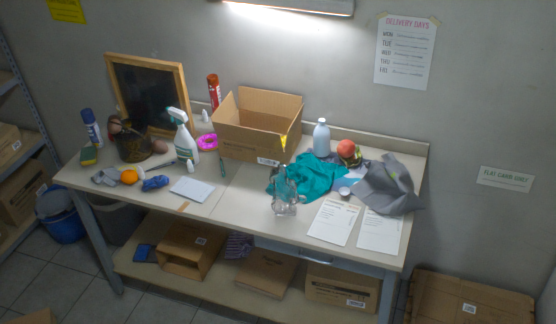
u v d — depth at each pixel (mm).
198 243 2496
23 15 2456
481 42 1757
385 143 2162
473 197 2209
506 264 2399
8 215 2954
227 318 2606
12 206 2950
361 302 2309
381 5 1797
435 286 2449
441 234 2422
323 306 2388
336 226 1864
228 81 2272
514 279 2444
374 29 1865
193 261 2618
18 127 3093
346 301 2339
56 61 2587
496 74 1813
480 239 2354
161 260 2567
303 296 2434
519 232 2245
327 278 2269
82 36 2409
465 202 2243
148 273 2577
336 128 2204
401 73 1941
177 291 2744
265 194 2011
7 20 2518
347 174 2076
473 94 1894
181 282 2527
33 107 2870
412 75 1930
